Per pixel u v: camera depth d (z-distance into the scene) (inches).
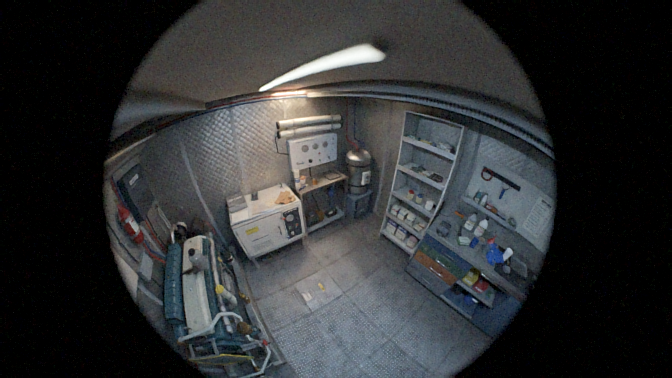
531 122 8.01
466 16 1.97
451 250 43.82
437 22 3.64
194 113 42.17
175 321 15.58
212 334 20.63
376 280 67.59
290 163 77.48
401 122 71.83
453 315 42.14
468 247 40.82
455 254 42.41
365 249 84.89
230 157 60.63
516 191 31.19
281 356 33.25
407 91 26.16
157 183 41.05
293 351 37.68
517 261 26.62
